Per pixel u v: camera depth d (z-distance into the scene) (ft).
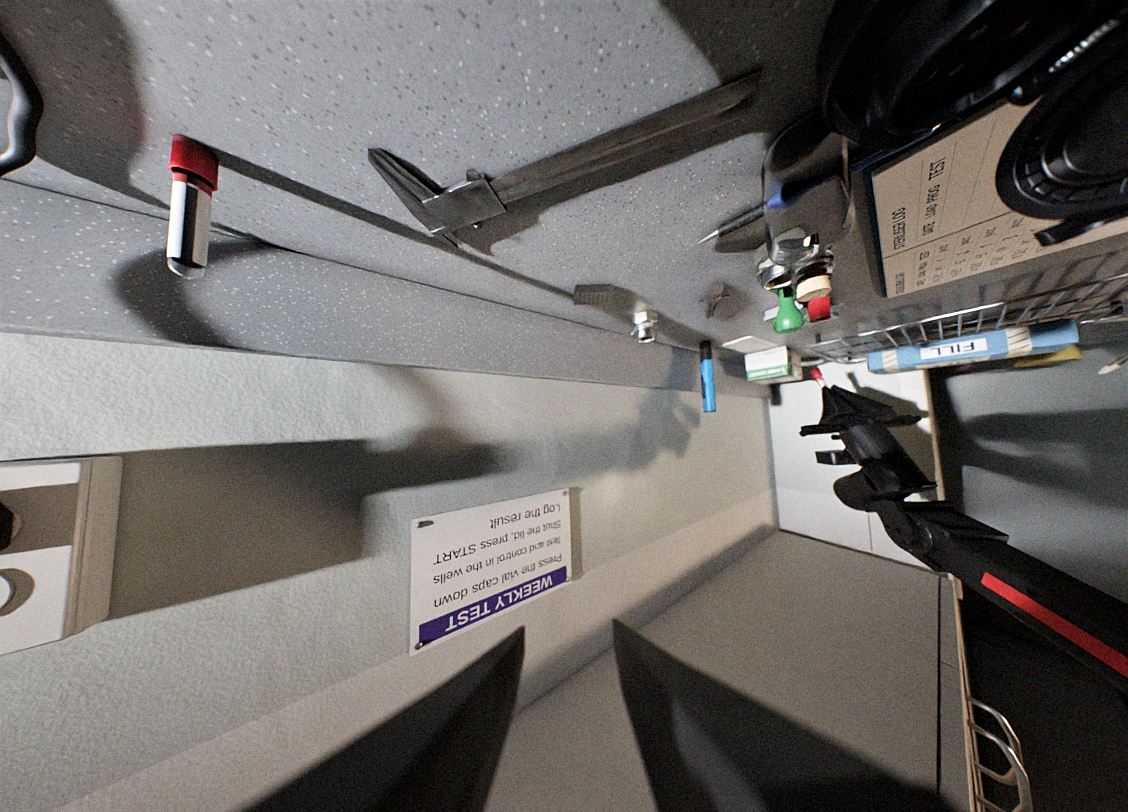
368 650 0.808
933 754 0.877
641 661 0.215
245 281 0.680
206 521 0.652
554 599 1.188
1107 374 4.069
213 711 0.636
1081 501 4.224
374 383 0.870
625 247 0.774
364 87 0.396
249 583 0.684
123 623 0.578
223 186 0.543
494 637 1.025
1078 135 0.307
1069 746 3.129
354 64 0.371
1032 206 0.340
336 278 0.787
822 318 0.752
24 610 0.478
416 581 0.884
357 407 0.839
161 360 0.633
